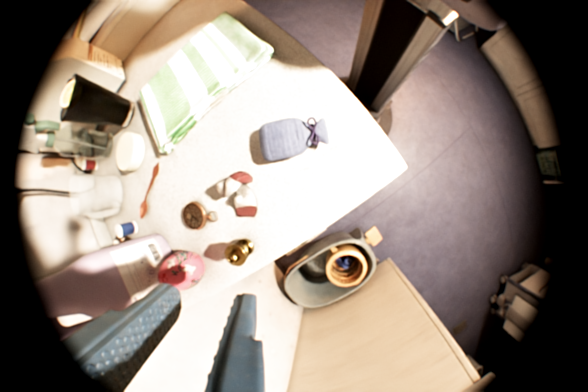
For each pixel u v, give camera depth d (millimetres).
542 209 647
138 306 52
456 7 76
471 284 853
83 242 241
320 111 215
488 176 800
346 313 676
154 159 265
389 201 948
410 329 395
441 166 875
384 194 951
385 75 514
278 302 789
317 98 214
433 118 861
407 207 931
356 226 990
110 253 163
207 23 234
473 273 849
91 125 274
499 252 792
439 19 191
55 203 200
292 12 951
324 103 213
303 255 952
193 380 251
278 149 205
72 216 237
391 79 507
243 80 220
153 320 55
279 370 470
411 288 553
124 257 179
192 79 232
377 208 963
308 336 667
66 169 254
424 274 927
